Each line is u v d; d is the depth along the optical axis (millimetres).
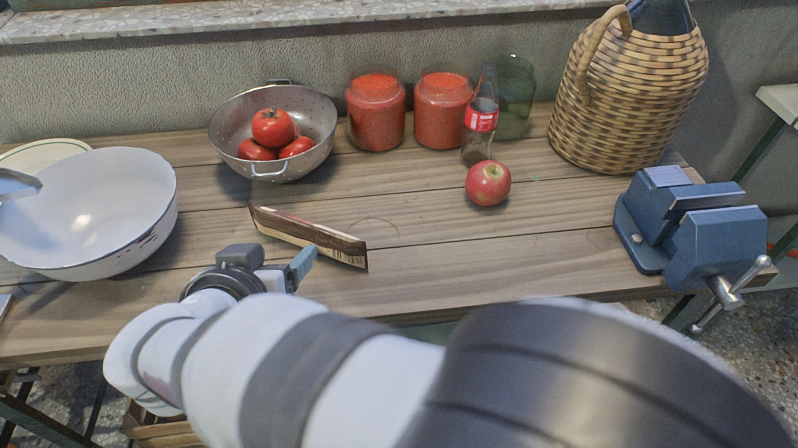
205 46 739
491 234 663
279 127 685
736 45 855
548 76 858
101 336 561
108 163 669
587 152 726
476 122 687
